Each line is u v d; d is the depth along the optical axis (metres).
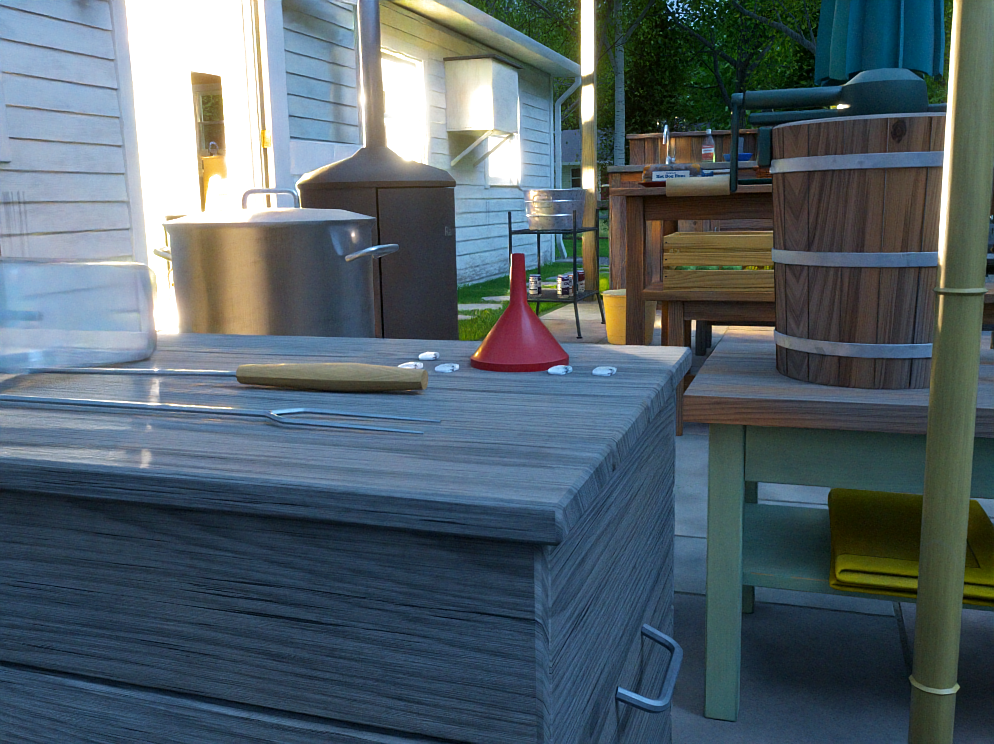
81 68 3.686
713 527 1.230
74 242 3.686
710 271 2.678
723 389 1.209
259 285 1.464
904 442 1.142
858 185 1.143
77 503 0.566
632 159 6.442
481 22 7.054
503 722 0.497
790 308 1.253
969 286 0.707
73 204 3.677
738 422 1.165
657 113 32.045
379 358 0.903
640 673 0.789
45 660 0.598
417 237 2.549
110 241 3.873
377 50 2.620
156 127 8.664
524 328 0.824
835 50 3.179
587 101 6.393
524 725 0.493
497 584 0.484
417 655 0.507
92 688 0.590
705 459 2.549
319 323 1.506
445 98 7.279
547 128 10.038
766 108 1.282
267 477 0.509
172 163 8.897
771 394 1.172
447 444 0.570
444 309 2.653
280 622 0.533
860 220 1.150
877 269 1.155
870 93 1.195
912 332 1.165
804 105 1.265
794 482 1.193
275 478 0.507
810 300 1.216
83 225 3.723
